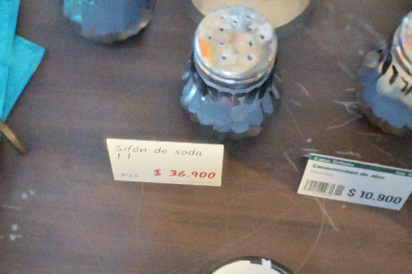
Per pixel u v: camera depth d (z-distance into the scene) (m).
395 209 0.350
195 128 0.364
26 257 0.340
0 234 0.344
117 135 0.363
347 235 0.345
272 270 0.312
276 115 0.367
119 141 0.322
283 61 0.378
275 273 0.312
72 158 0.358
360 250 0.342
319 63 0.378
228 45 0.291
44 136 0.362
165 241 0.343
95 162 0.358
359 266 0.339
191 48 0.381
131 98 0.370
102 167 0.357
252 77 0.293
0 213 0.347
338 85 0.374
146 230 0.345
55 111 0.367
